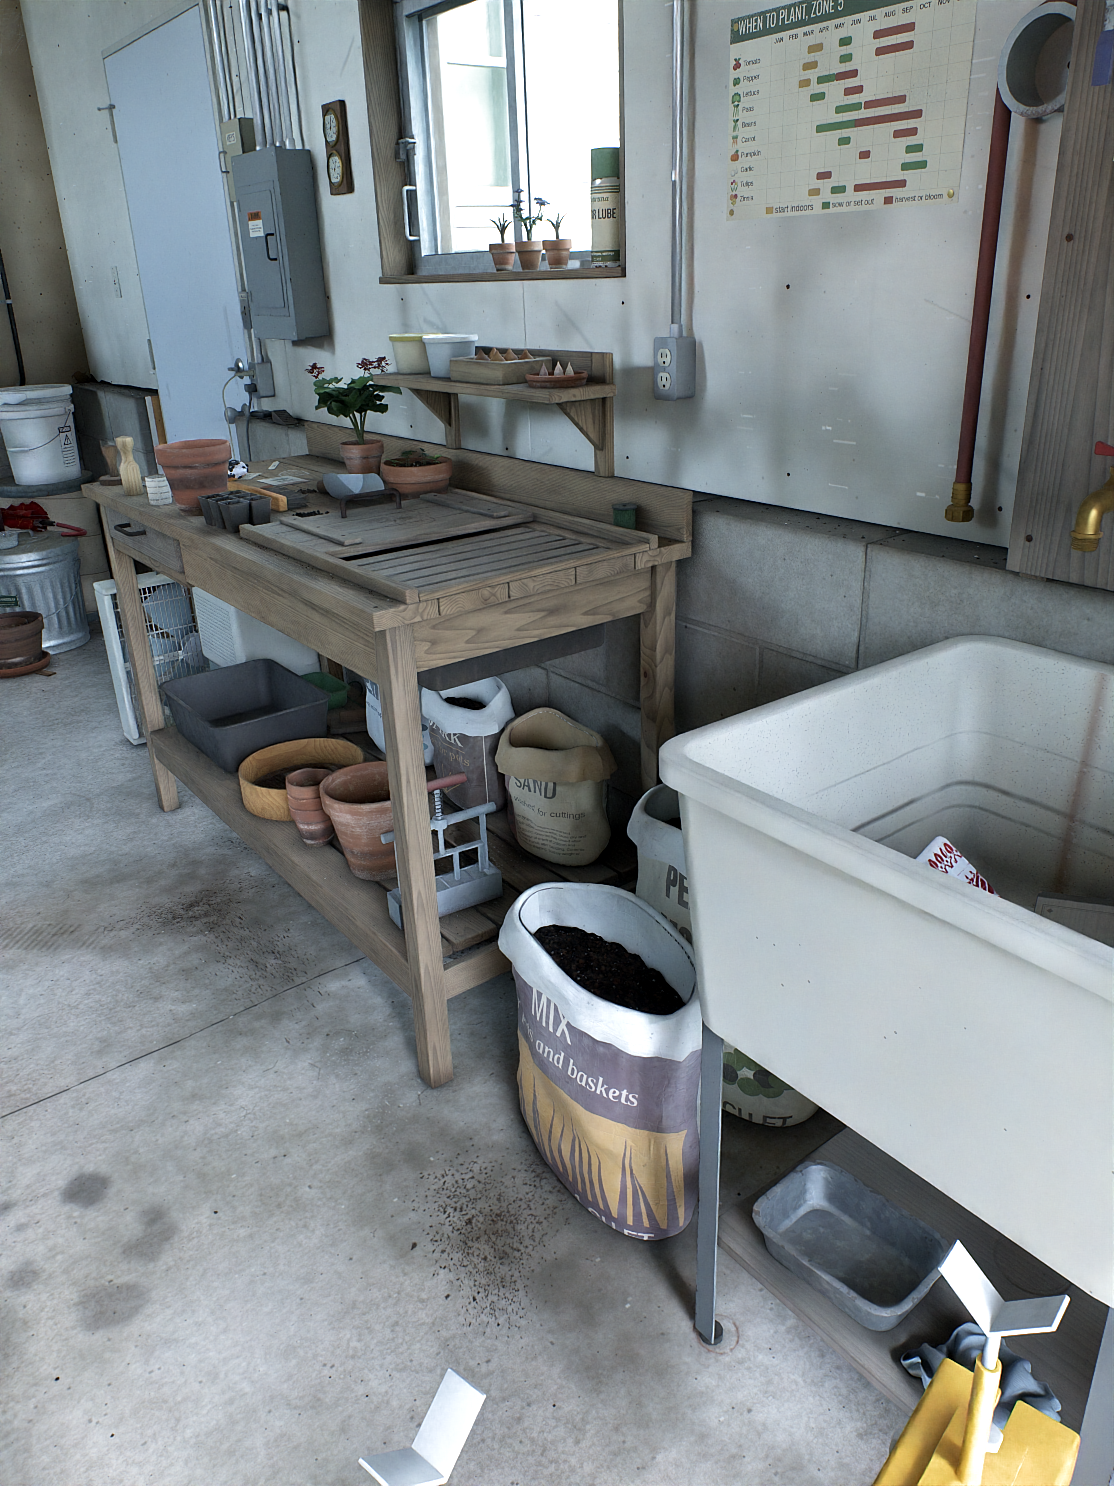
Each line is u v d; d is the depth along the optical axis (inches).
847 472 67.32
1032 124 53.02
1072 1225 34.53
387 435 103.19
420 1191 67.04
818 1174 54.88
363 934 78.68
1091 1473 37.90
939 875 34.30
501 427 95.69
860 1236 53.25
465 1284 60.73
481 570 68.87
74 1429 53.73
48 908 99.32
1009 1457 32.21
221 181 126.85
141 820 115.03
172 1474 51.53
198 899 99.84
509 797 86.33
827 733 49.95
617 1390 54.64
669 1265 61.40
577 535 76.41
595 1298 59.60
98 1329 58.89
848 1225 53.89
